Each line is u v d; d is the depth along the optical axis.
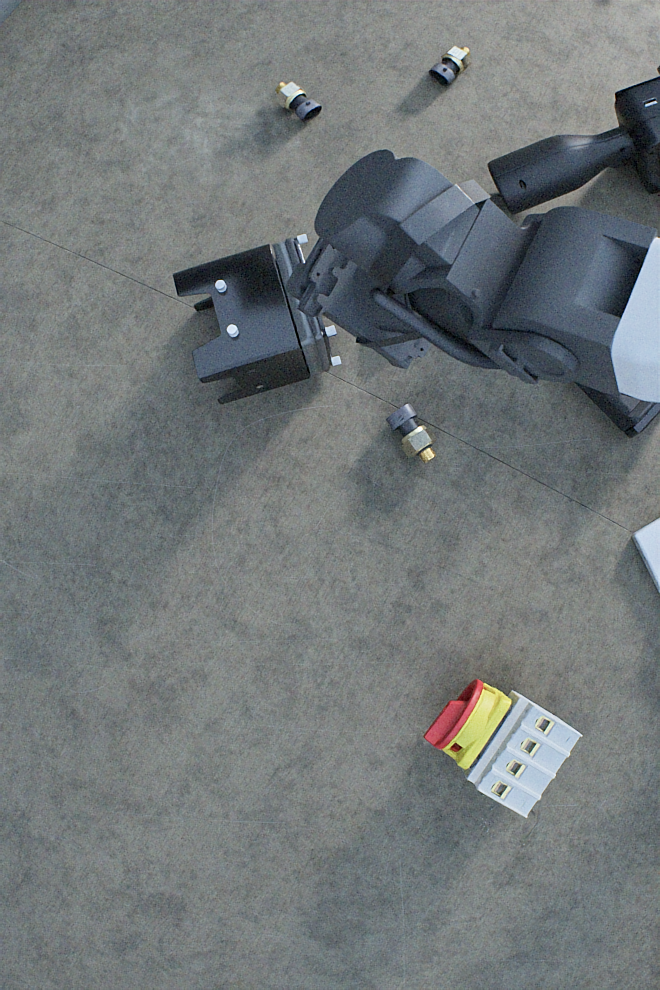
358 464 0.716
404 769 0.686
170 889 0.683
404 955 0.666
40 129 0.773
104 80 0.776
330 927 0.673
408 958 0.665
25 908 0.687
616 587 0.693
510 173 0.676
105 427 0.732
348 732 0.692
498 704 0.612
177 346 0.736
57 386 0.739
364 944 0.669
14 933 0.684
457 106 0.750
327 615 0.704
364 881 0.676
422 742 0.688
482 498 0.707
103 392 0.735
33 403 0.738
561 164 0.659
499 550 0.702
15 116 0.777
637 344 0.321
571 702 0.684
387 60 0.760
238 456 0.722
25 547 0.724
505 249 0.381
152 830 0.690
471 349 0.409
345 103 0.756
